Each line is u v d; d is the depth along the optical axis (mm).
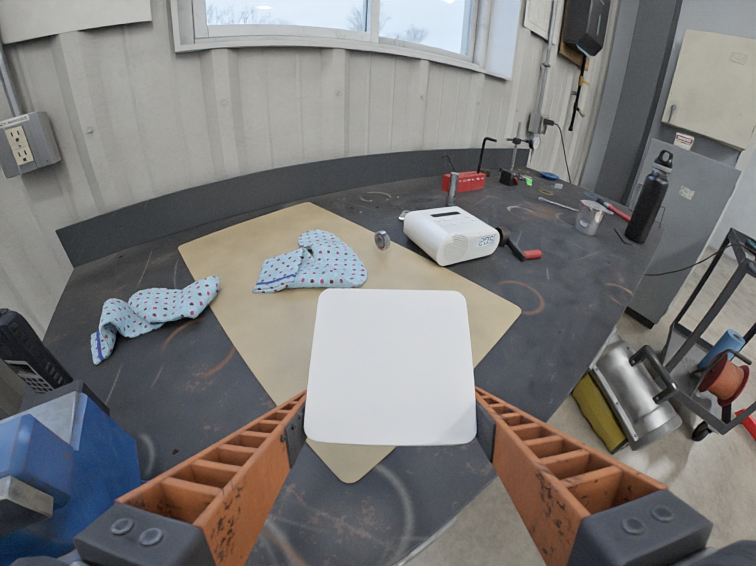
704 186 1089
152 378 290
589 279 519
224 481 61
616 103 1615
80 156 411
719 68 886
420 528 196
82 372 274
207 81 504
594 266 564
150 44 393
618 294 481
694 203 1165
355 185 860
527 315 424
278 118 660
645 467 889
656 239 755
